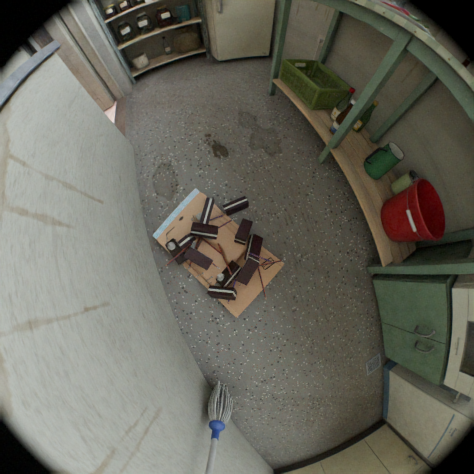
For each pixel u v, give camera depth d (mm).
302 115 916
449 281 284
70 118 302
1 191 97
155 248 805
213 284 757
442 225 412
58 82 183
